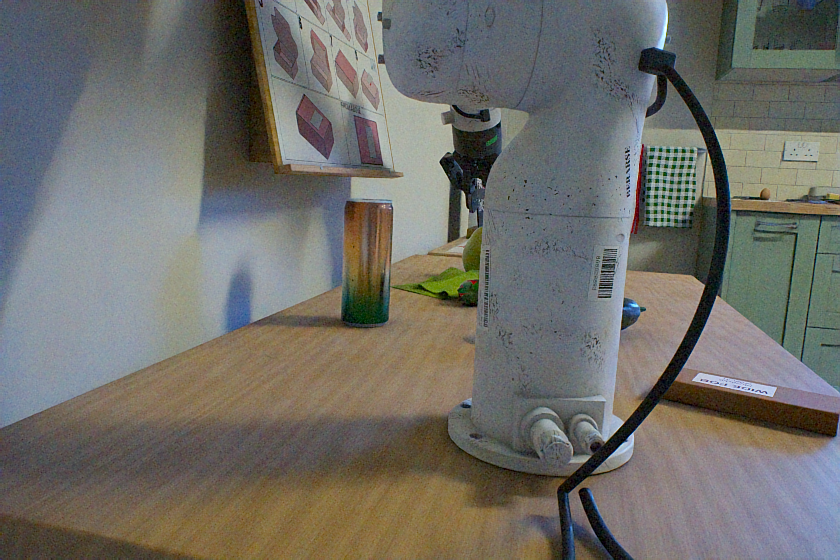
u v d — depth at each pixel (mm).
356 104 930
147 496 341
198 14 630
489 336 414
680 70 3023
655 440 451
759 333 813
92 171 510
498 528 327
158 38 574
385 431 445
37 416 440
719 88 2985
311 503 343
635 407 517
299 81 741
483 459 403
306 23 784
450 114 958
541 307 389
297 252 904
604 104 370
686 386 528
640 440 449
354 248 731
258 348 637
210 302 695
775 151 2962
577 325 389
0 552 319
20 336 454
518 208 389
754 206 2461
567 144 374
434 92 386
